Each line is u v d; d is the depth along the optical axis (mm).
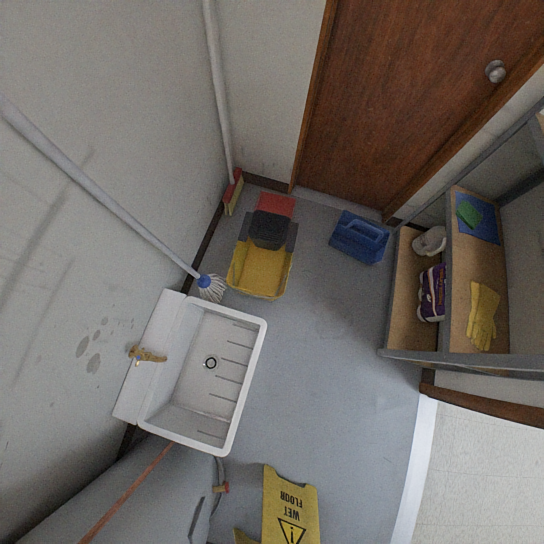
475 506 972
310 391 1131
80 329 545
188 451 860
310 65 750
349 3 594
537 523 931
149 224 727
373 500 978
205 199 1114
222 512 920
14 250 337
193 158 871
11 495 371
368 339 1238
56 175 376
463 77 676
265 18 641
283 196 1491
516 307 782
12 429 378
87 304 551
